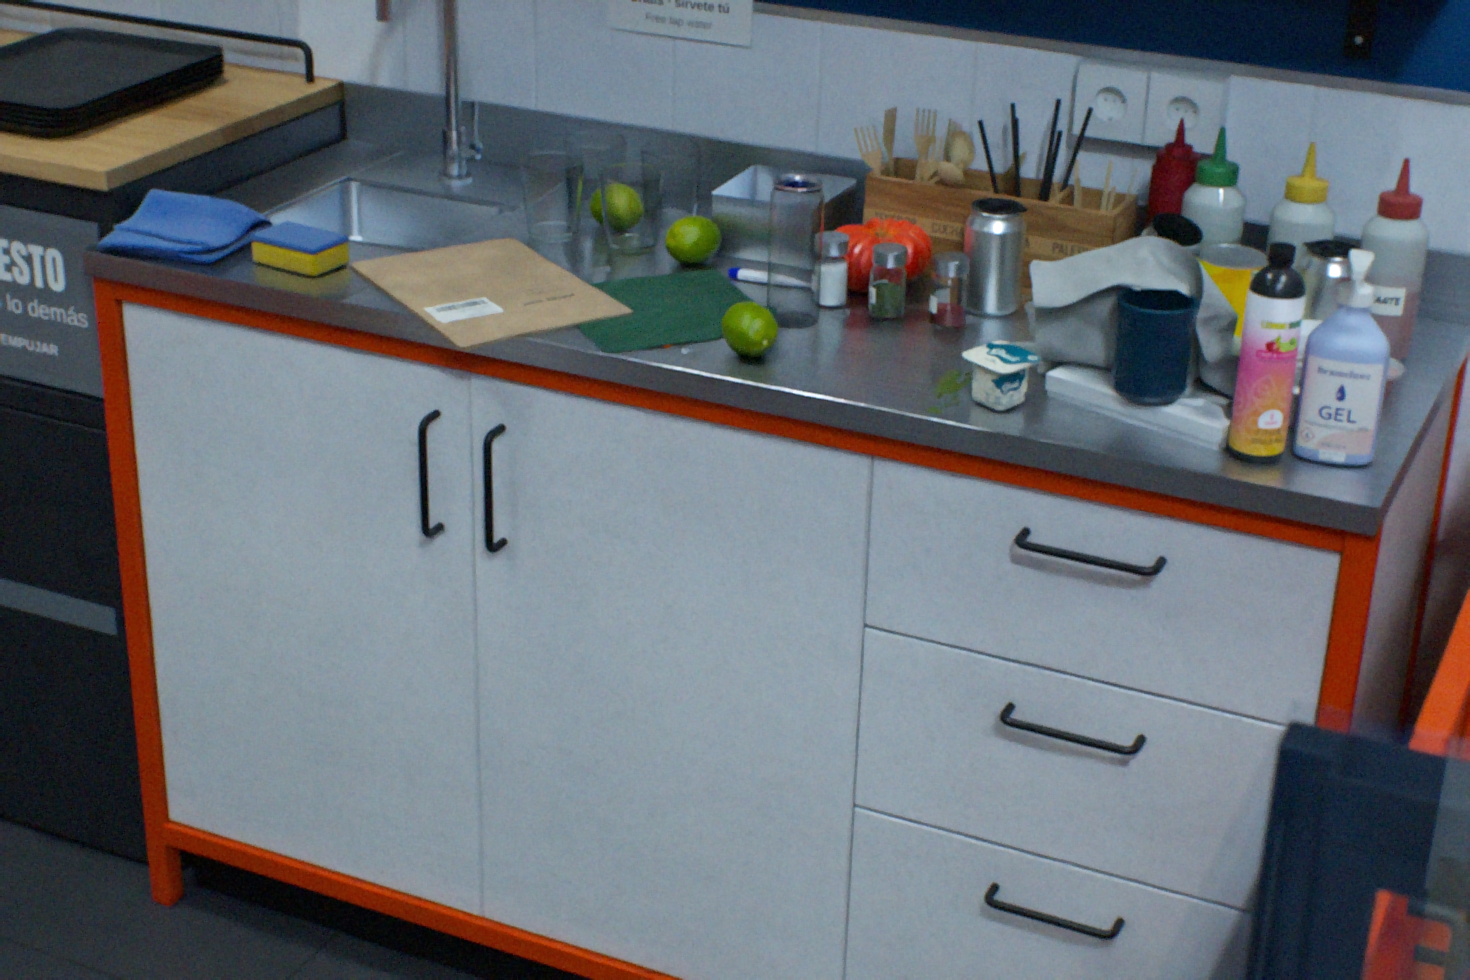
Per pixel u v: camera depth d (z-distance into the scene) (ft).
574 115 9.668
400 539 8.665
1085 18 8.583
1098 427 7.368
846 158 9.183
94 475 9.443
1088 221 8.310
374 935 9.742
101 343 8.907
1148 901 7.825
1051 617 7.576
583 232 9.064
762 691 8.199
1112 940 7.948
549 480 8.259
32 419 9.477
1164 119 8.463
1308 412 7.099
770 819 8.399
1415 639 8.824
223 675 9.342
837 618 7.943
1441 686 5.312
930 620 7.783
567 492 8.244
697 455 7.942
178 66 9.801
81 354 9.247
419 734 8.996
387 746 9.094
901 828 8.159
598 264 8.713
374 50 10.006
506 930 9.154
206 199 8.907
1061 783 7.800
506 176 9.733
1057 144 8.212
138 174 8.956
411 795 9.137
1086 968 8.039
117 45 10.113
